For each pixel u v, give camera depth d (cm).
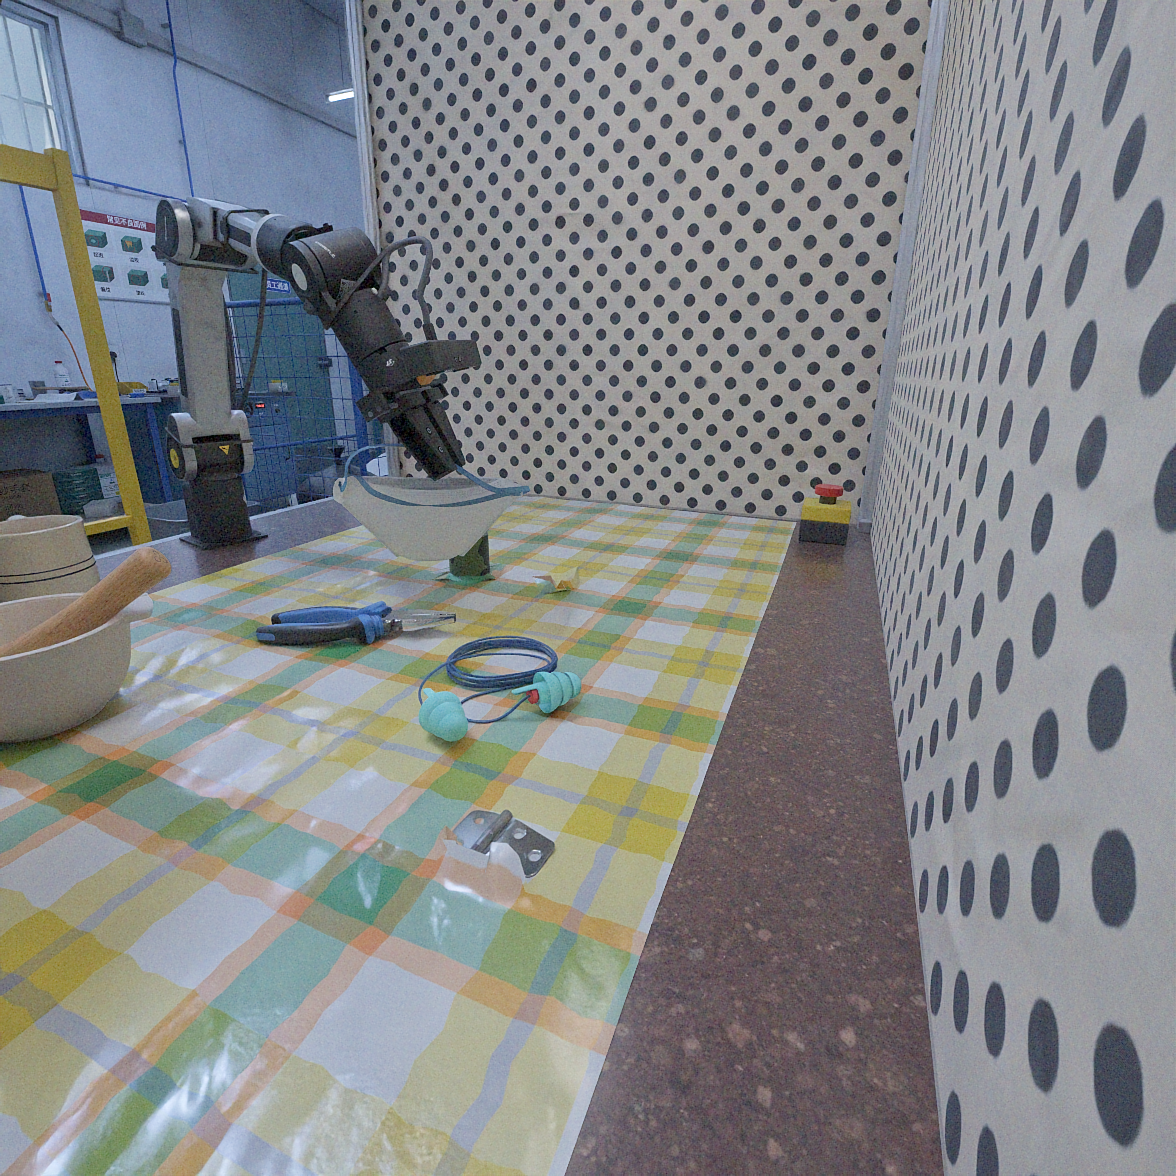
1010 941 16.7
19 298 327.5
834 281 90.1
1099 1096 11.1
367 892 29.0
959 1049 19.3
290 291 489.7
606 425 110.3
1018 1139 14.1
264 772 37.5
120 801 34.4
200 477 81.5
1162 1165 9.1
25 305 330.5
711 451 104.8
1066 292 19.7
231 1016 23.1
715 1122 20.1
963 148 47.3
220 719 42.8
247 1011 23.3
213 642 54.8
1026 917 15.9
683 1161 19.0
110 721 42.5
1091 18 20.0
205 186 413.5
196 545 84.5
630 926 27.4
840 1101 20.7
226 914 27.5
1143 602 12.5
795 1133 19.8
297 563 77.7
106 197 359.0
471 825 33.2
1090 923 12.6
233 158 428.7
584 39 92.1
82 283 160.3
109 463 356.5
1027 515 20.8
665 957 26.0
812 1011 23.8
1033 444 21.2
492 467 121.8
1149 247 14.2
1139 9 16.0
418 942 26.5
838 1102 20.7
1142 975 10.5
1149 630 12.1
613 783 37.0
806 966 25.6
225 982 24.4
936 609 34.5
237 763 38.3
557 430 114.1
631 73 91.3
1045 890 15.1
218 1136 19.3
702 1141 19.6
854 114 82.8
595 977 25.0
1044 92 25.1
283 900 28.4
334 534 91.3
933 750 30.0
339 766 38.2
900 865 31.0
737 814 34.6
